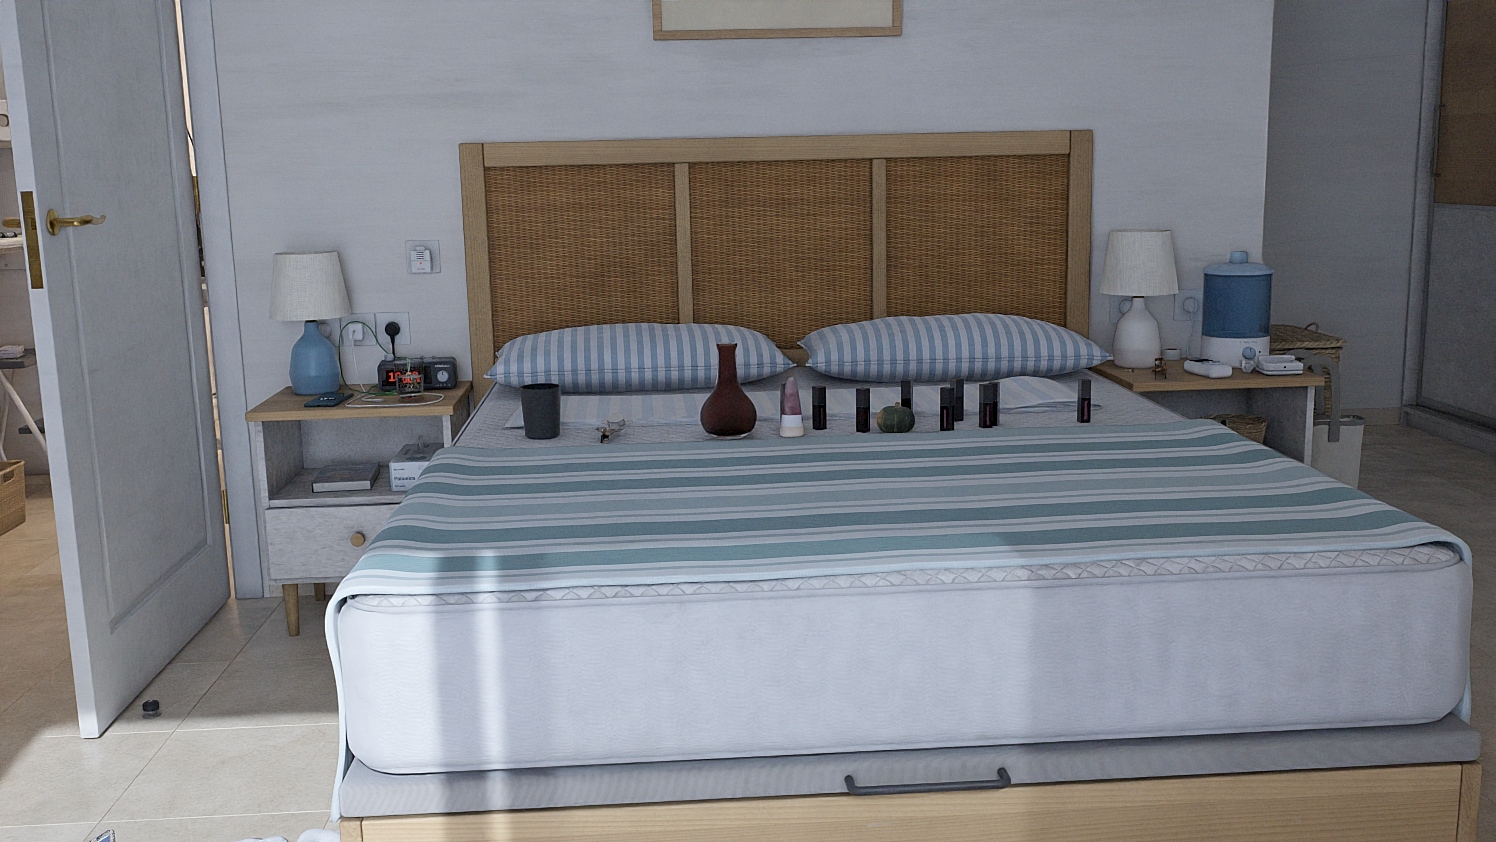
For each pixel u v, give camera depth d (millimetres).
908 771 1832
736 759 1843
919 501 2168
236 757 2727
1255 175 3704
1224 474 2299
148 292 3188
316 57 3491
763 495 2228
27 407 5252
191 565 3409
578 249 3587
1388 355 5603
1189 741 1867
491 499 2240
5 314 5185
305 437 3650
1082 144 3608
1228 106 3666
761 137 3552
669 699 1790
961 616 1798
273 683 3111
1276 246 5491
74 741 2821
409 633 1753
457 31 3502
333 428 3650
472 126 3547
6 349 4888
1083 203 3636
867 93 3598
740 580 1804
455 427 3398
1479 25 5110
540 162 3525
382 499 3343
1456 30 5256
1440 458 5041
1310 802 1879
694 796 1819
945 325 3301
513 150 3516
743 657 1786
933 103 3613
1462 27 5216
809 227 3616
